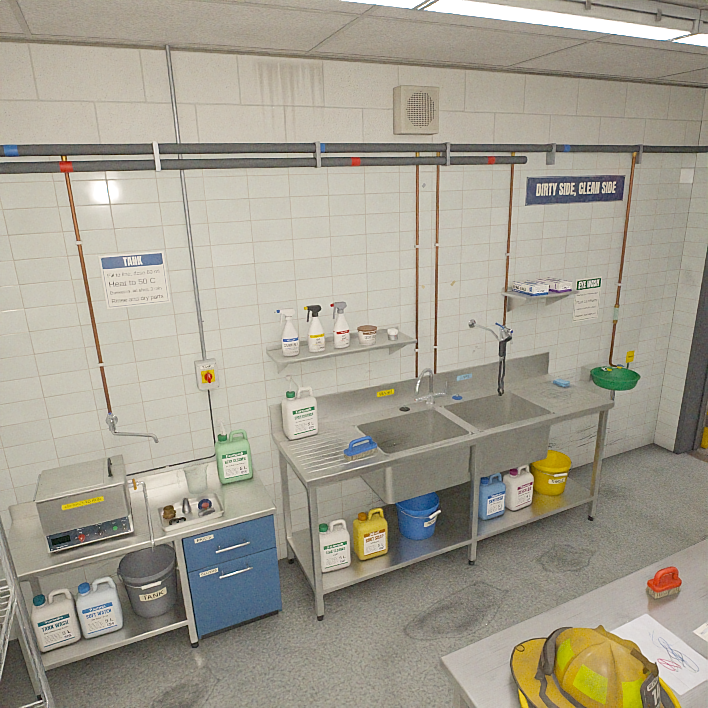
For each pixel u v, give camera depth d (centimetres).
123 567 275.2
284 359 282.3
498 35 241.0
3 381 249.1
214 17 203.1
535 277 366.3
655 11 197.3
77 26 206.5
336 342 296.8
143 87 240.9
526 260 359.0
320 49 256.6
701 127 393.9
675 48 271.3
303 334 306.1
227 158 260.3
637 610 177.3
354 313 316.1
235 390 298.1
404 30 229.2
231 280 280.9
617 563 326.9
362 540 303.1
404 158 297.0
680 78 354.4
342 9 199.4
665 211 402.3
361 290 313.9
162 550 287.6
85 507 239.7
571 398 347.8
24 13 188.8
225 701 246.1
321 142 281.0
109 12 192.3
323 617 292.1
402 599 304.7
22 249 238.0
